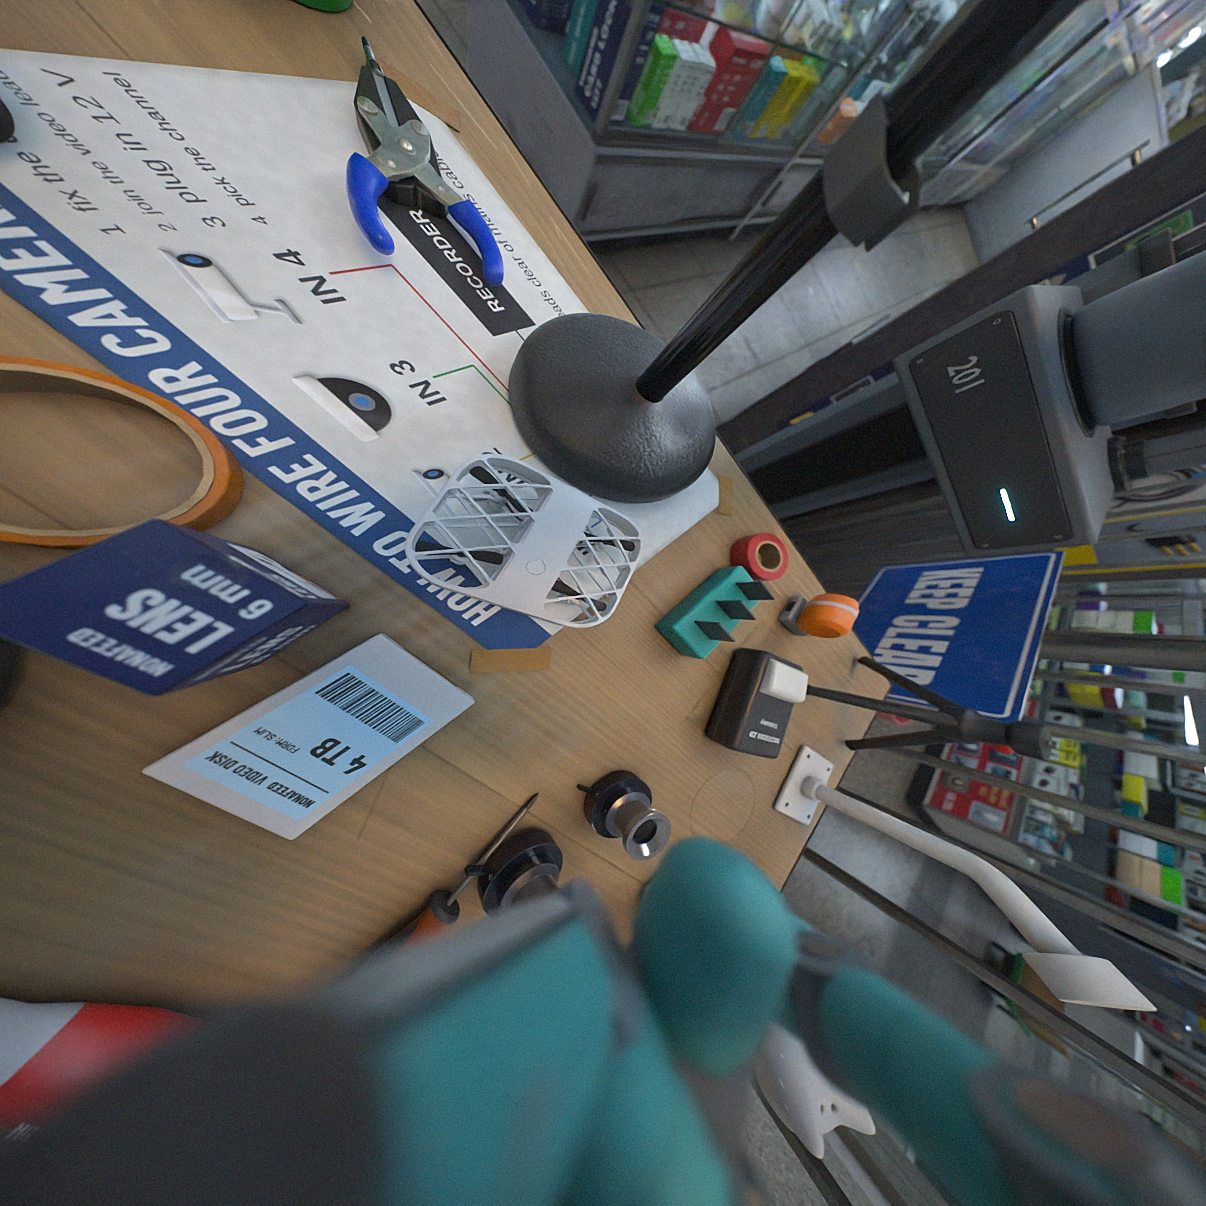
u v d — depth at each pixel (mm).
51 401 116
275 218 147
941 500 932
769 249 112
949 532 1030
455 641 171
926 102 78
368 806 150
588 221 1046
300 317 149
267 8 152
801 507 707
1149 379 245
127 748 118
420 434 169
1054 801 315
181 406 130
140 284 127
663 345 211
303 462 146
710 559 261
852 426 550
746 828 260
